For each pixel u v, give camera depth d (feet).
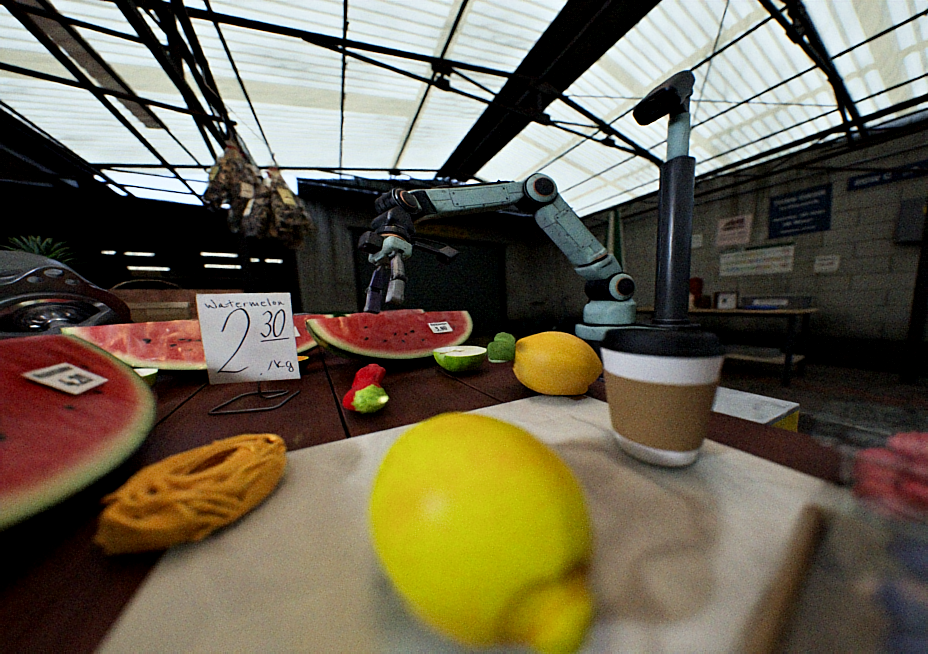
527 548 0.225
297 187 11.606
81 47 4.829
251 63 5.687
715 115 8.074
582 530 0.257
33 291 1.193
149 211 8.826
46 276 1.202
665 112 1.448
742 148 9.296
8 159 5.800
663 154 10.062
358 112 7.741
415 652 0.262
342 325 1.317
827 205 8.741
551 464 0.304
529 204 1.603
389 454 0.352
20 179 6.657
